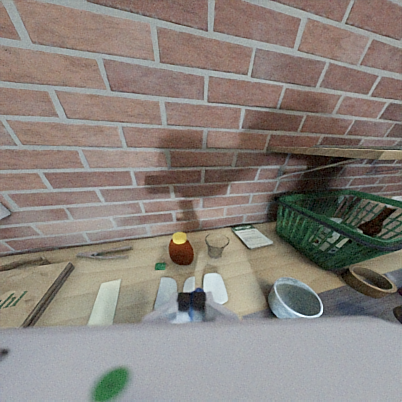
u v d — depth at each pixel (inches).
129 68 11.60
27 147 13.10
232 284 15.57
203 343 2.08
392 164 27.98
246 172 20.55
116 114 13.14
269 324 2.48
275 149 17.74
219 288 14.64
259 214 27.21
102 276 16.09
